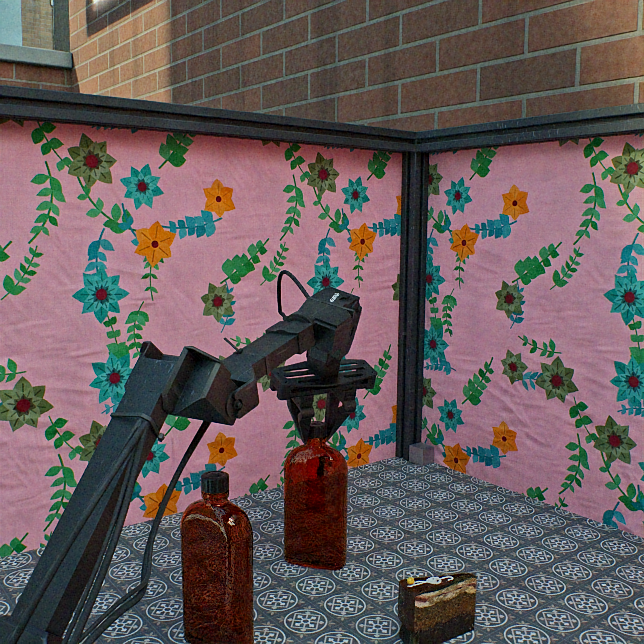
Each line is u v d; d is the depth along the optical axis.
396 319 1.488
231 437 1.273
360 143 1.325
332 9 1.746
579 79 1.241
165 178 1.139
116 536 0.539
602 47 1.201
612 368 1.154
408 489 1.342
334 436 1.421
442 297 1.441
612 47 1.187
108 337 1.112
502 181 1.299
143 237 1.128
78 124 1.039
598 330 1.169
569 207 1.193
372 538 1.130
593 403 1.186
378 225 1.428
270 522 1.188
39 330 1.046
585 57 1.228
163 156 1.133
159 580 0.989
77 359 1.086
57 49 3.317
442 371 1.457
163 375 0.628
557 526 1.177
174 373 0.626
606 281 1.150
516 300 1.296
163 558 1.055
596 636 0.856
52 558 0.558
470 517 1.214
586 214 1.169
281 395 0.940
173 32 2.401
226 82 2.159
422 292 1.470
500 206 1.307
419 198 1.434
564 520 1.201
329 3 1.753
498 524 1.185
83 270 1.076
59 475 1.089
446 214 1.414
